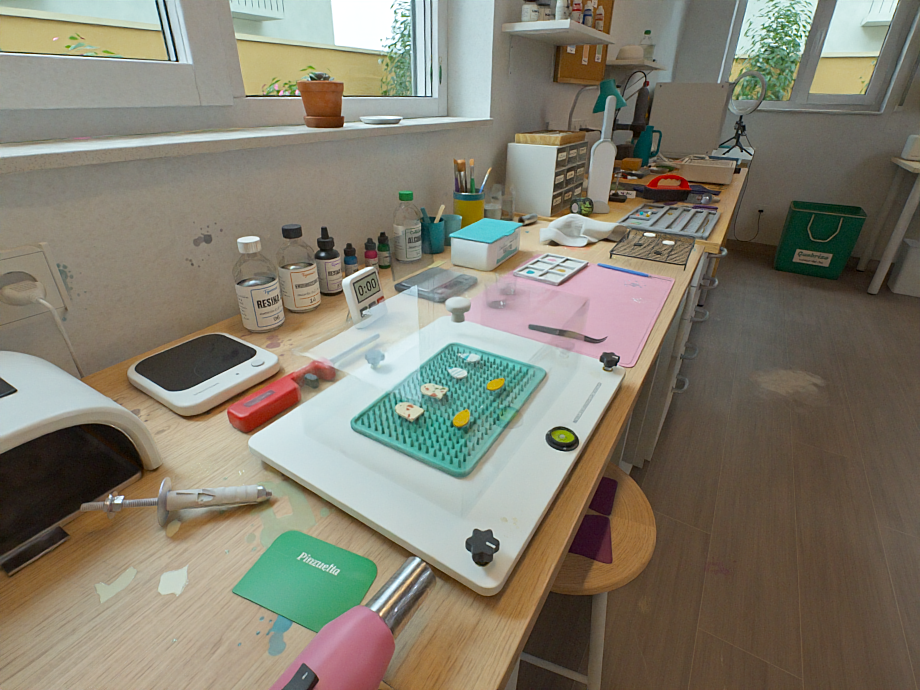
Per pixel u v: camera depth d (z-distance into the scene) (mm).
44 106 588
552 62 1556
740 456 1548
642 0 2271
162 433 477
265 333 678
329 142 842
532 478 396
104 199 567
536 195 1340
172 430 482
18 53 582
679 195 1550
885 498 1390
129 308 623
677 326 1262
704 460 1530
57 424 350
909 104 2865
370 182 959
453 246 936
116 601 319
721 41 3235
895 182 2959
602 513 772
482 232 947
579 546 715
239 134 721
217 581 334
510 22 1271
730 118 3375
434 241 1005
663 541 1249
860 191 3146
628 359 621
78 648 292
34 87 575
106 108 659
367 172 945
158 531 371
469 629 306
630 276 906
